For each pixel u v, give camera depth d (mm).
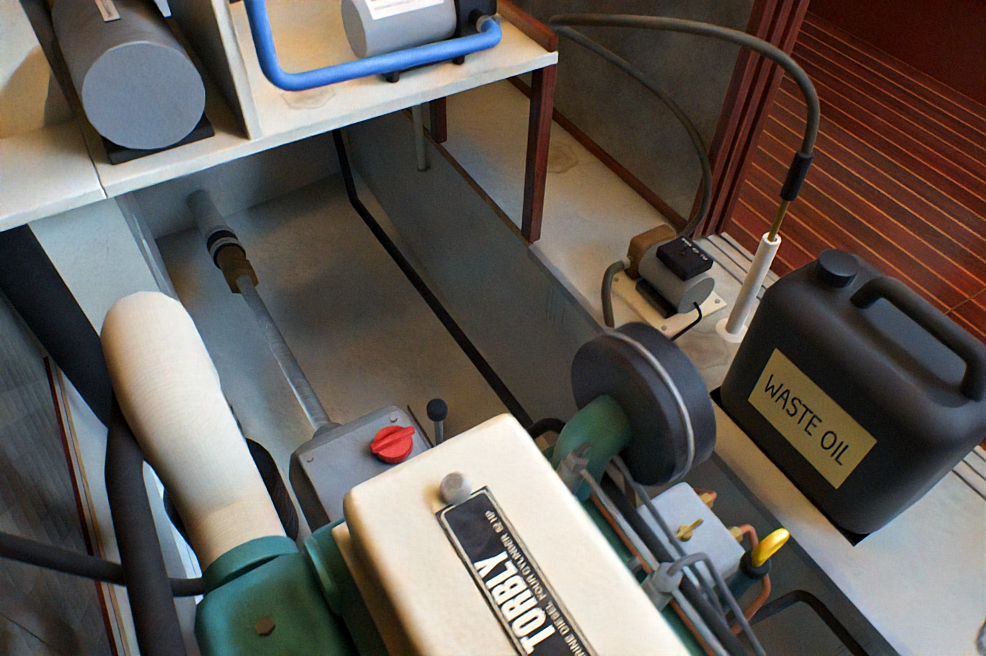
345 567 509
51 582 681
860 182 1384
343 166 1655
